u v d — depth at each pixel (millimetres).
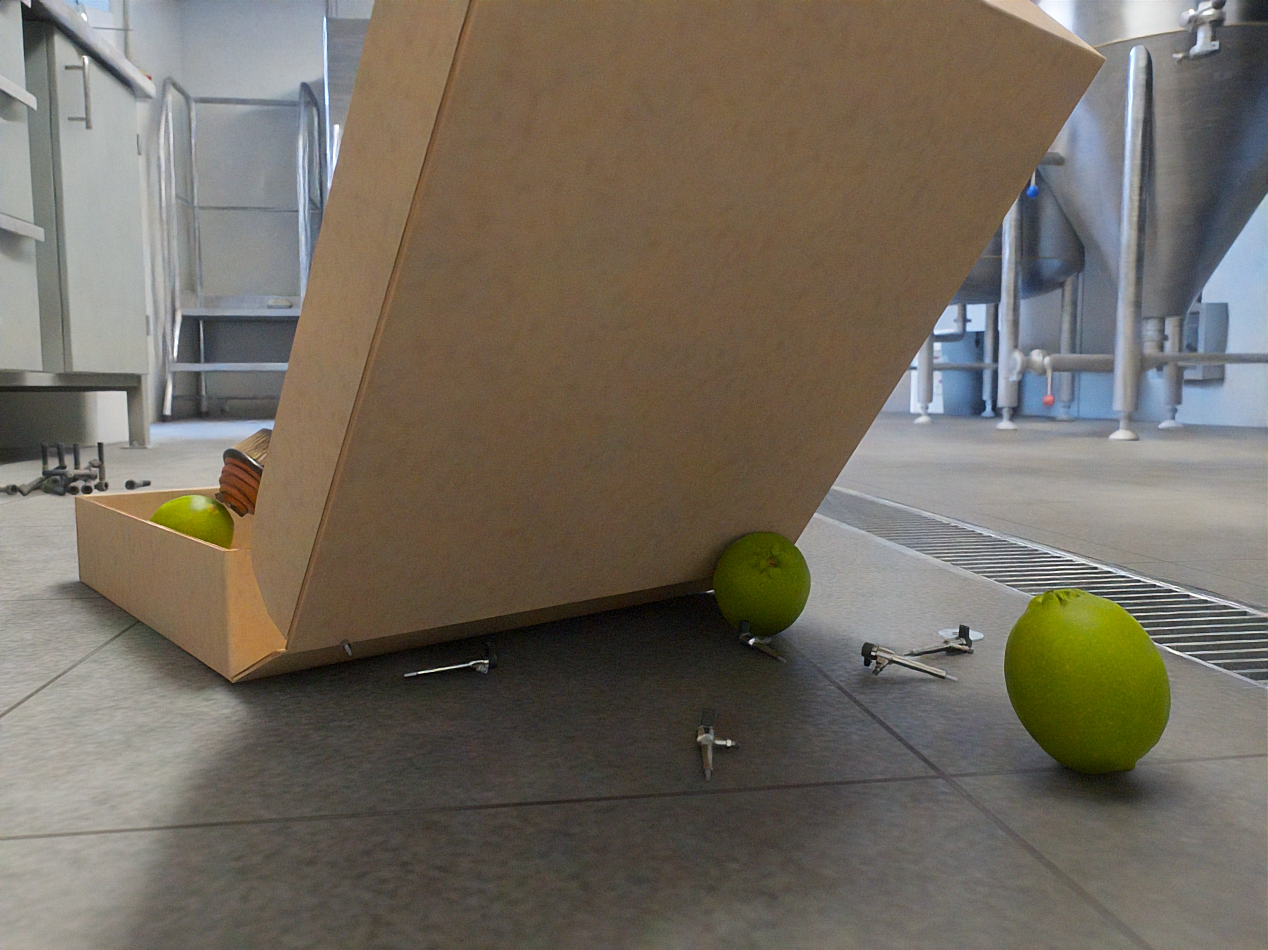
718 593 583
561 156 345
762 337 481
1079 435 2837
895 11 385
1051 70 464
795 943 267
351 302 362
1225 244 2750
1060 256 3676
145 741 421
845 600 689
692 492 541
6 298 1686
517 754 404
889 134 432
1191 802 355
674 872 306
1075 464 1829
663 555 570
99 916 282
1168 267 2763
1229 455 2038
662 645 572
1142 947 264
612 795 363
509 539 478
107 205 2150
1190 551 883
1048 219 3634
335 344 374
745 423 524
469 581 483
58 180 1921
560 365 416
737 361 483
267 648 508
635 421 470
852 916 280
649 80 344
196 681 506
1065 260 3696
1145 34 2474
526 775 382
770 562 564
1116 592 722
